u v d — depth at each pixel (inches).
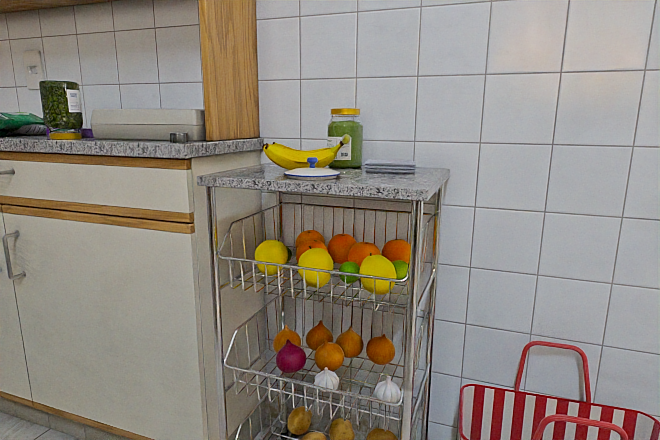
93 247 42.46
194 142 38.12
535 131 38.34
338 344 44.23
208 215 35.55
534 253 40.40
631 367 39.49
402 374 47.59
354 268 37.04
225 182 33.89
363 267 34.73
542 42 36.81
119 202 40.14
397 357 47.39
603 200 37.59
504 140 39.35
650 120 35.30
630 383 39.79
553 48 36.62
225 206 42.57
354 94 43.23
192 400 41.99
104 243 41.84
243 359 48.28
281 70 45.38
